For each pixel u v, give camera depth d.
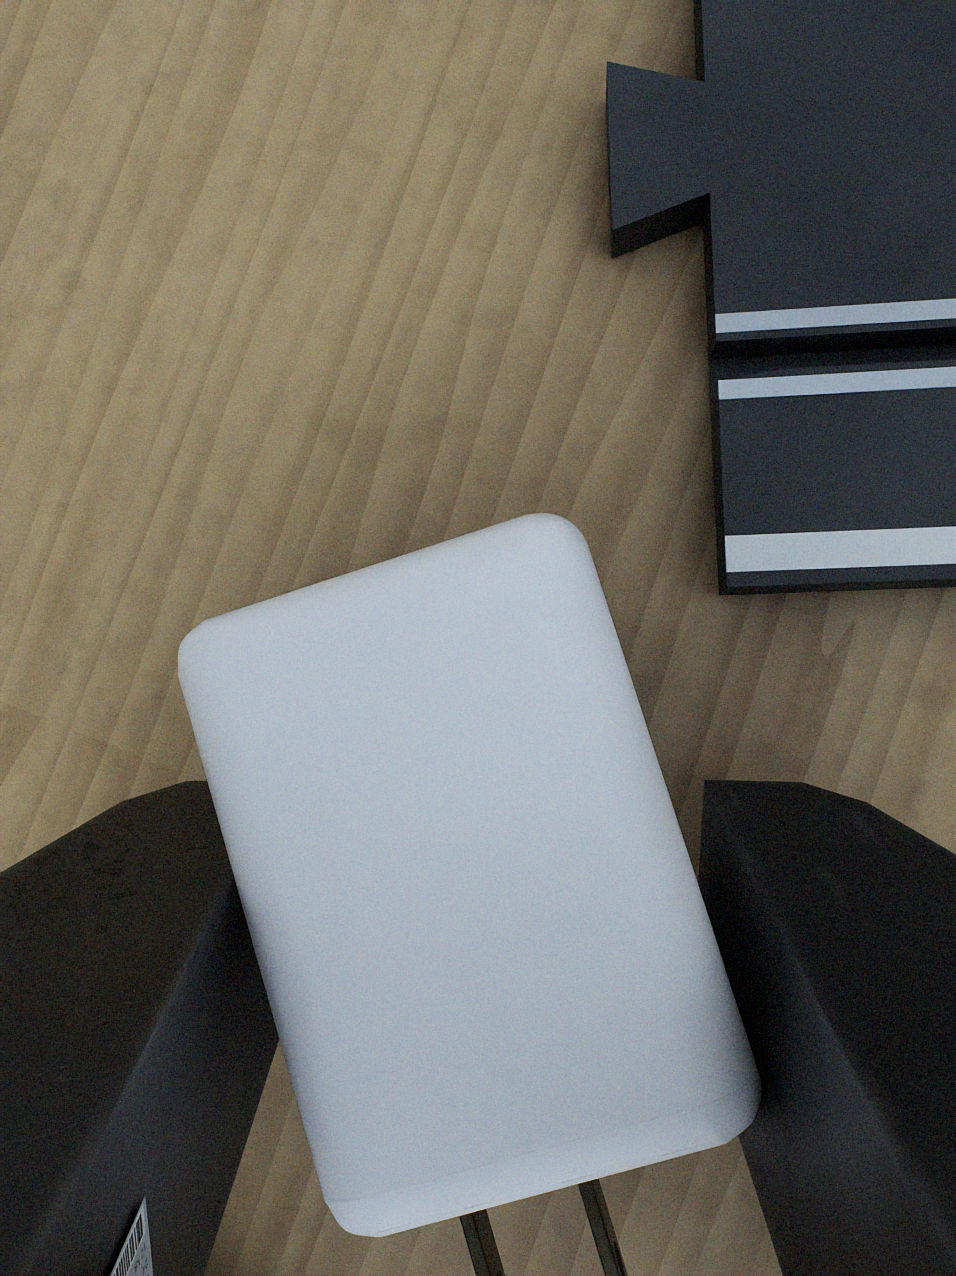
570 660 0.077
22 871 0.083
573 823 0.076
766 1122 0.078
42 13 0.144
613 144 0.124
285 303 0.135
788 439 0.118
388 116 0.136
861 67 0.121
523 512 0.129
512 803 0.077
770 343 0.121
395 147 0.136
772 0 0.123
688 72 0.132
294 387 0.134
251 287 0.136
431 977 0.077
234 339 0.136
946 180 0.119
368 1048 0.077
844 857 0.085
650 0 0.133
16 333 0.140
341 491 0.132
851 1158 0.060
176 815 0.093
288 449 0.134
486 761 0.077
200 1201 0.073
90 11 0.143
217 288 0.137
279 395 0.134
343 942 0.078
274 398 0.134
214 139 0.139
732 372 0.126
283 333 0.135
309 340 0.135
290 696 0.079
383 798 0.078
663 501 0.127
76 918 0.076
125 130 0.140
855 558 0.116
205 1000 0.074
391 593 0.079
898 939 0.073
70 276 0.139
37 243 0.140
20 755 0.134
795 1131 0.071
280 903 0.078
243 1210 0.125
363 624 0.079
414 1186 0.076
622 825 0.076
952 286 0.118
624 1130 0.074
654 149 0.123
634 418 0.129
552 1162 0.075
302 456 0.133
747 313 0.120
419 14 0.137
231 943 0.081
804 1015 0.068
